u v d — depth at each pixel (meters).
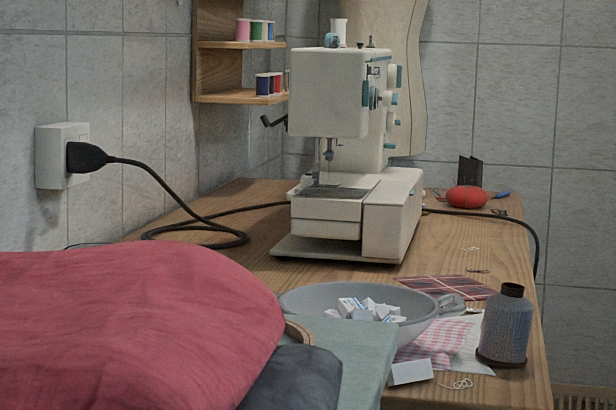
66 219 1.342
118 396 0.381
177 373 0.401
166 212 1.759
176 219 1.694
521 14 2.553
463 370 0.962
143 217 1.644
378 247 1.362
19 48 1.182
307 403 0.491
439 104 2.622
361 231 1.377
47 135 1.231
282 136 2.696
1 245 1.166
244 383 0.443
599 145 2.567
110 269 0.570
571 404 2.625
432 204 1.932
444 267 1.399
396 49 2.252
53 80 1.278
